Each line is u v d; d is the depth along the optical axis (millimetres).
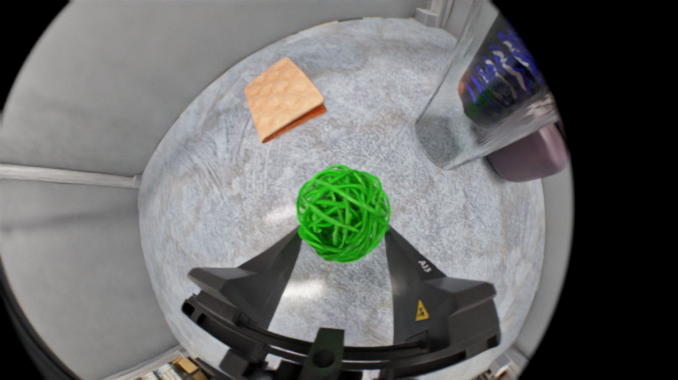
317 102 115
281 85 136
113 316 175
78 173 155
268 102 146
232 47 162
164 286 321
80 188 179
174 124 299
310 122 140
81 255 147
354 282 118
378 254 110
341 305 121
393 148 104
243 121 180
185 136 254
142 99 174
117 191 365
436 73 56
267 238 159
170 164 279
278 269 83
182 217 240
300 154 145
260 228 163
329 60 126
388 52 85
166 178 286
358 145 120
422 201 92
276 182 156
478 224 51
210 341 226
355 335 109
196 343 268
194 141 233
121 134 218
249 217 169
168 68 143
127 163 337
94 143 154
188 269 235
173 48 106
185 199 235
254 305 64
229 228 183
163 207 289
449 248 73
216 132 204
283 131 150
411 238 96
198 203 215
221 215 190
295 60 148
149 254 377
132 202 436
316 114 134
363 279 114
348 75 118
